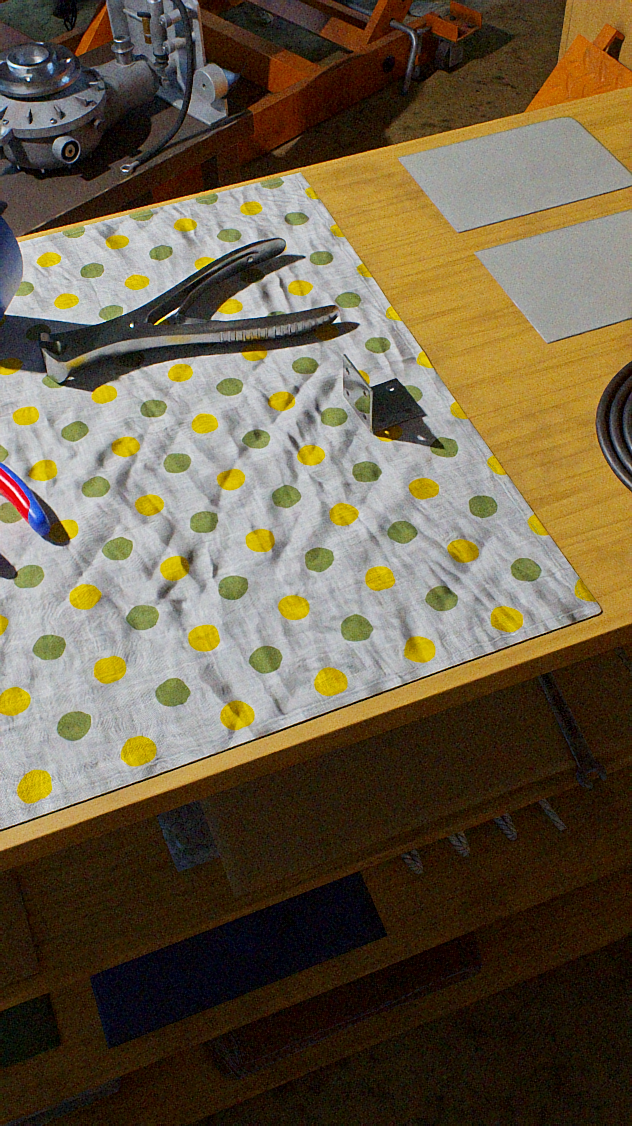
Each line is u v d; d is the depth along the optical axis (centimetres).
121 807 58.7
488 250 87.3
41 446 75.2
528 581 67.0
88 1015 98.7
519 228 89.1
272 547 69.2
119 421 76.5
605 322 81.6
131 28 184.2
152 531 70.3
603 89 188.5
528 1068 128.6
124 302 84.5
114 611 66.5
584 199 91.2
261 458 74.0
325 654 64.1
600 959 136.1
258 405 77.1
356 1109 126.4
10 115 161.5
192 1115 115.5
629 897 128.5
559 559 68.0
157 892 80.6
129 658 64.3
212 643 64.8
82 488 72.7
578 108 99.9
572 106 100.2
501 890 104.7
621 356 79.3
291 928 102.5
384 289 84.8
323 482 72.5
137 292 85.2
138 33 183.5
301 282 85.4
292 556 68.7
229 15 289.3
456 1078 128.1
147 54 185.1
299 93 244.4
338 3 281.9
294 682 63.0
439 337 81.2
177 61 180.1
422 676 63.0
